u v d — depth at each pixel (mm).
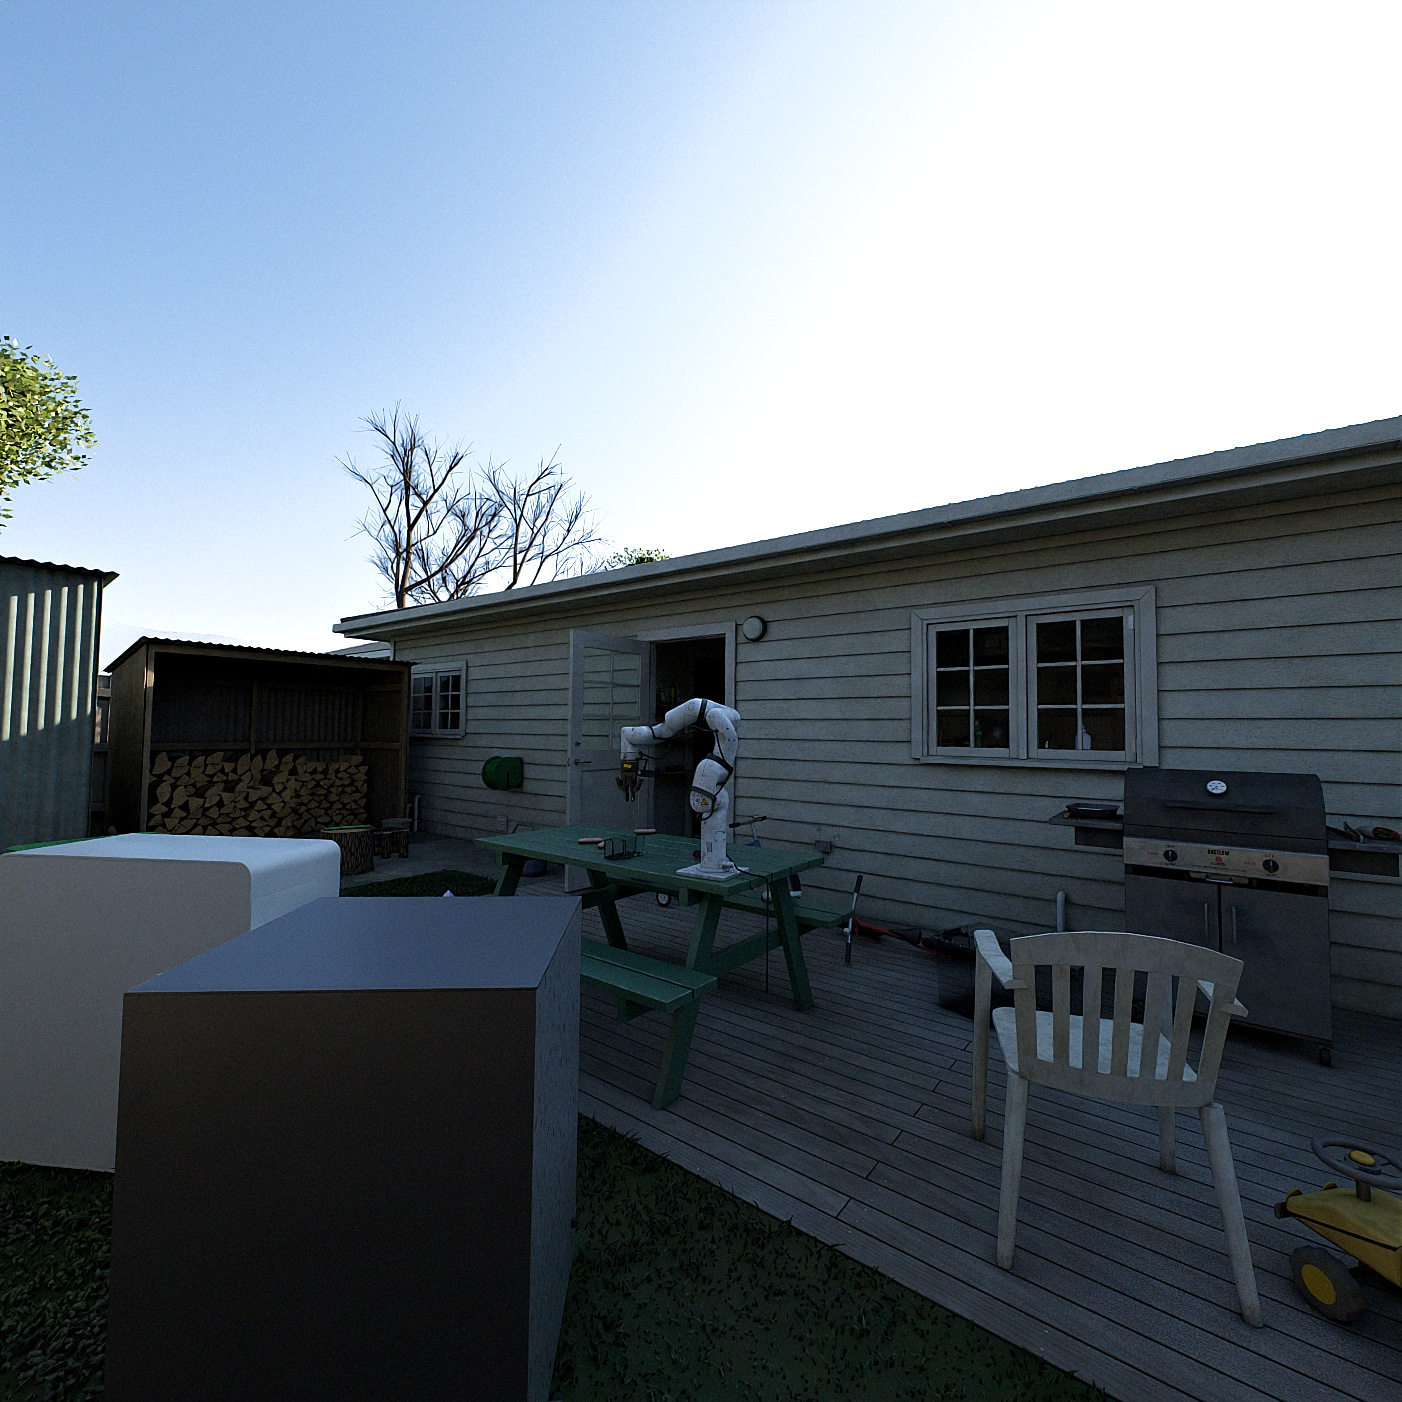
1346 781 3065
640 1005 2155
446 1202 1021
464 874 5578
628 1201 1729
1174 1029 1456
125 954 1840
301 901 1994
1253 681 3285
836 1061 2500
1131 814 2908
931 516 3772
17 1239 1584
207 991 1012
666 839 3209
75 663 4341
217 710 6918
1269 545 3275
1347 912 3054
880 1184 1824
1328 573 3139
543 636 6662
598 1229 1640
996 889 3966
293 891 1961
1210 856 2683
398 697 7559
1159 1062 1681
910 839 4304
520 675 6850
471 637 7420
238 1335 994
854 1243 1611
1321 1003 2498
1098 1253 1589
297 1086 1015
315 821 7224
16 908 1886
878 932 3765
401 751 7363
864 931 4044
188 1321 990
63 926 1866
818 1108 2187
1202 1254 1589
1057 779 3799
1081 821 3019
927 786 4243
